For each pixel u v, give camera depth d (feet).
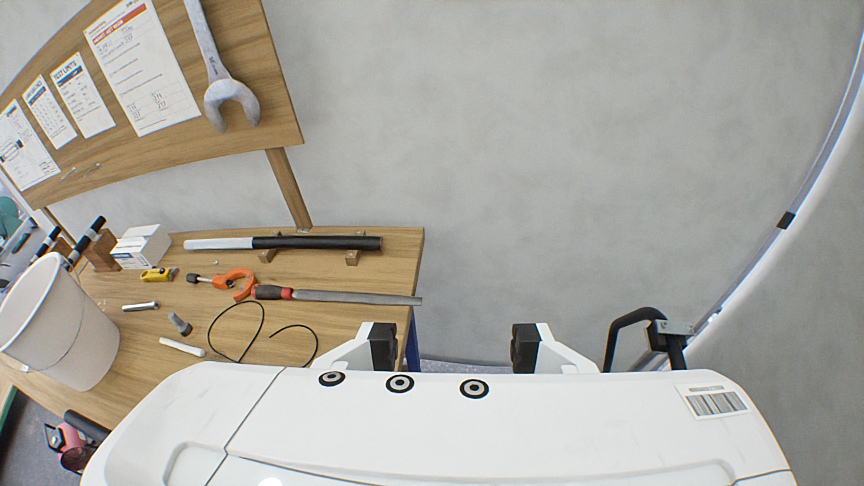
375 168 2.373
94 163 2.193
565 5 1.160
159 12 1.165
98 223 2.657
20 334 1.381
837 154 0.830
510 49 1.468
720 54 0.986
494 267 3.028
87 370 1.961
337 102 1.953
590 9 1.130
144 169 2.248
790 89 0.841
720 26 0.849
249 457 0.254
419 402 0.290
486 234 2.717
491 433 0.251
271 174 2.546
